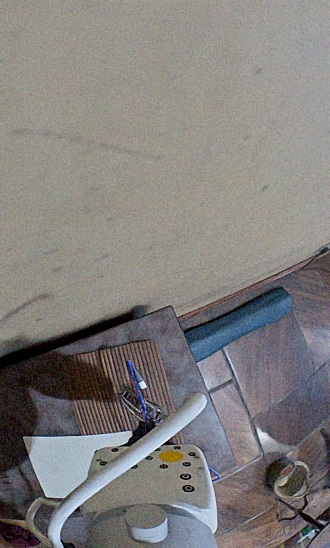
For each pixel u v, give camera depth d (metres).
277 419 1.116
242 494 0.963
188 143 0.091
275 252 0.477
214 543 0.059
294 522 0.861
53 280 0.174
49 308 0.231
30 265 0.136
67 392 0.343
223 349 1.201
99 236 0.144
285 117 0.081
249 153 0.110
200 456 0.156
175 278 0.336
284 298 1.207
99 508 0.089
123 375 0.359
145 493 0.105
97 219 0.125
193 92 0.061
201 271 0.360
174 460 0.149
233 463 0.334
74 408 0.335
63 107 0.050
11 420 0.313
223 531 0.860
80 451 0.315
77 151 0.073
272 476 0.948
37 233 0.110
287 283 1.350
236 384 1.157
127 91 0.054
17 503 0.253
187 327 1.209
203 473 0.130
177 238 0.199
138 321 0.388
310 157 0.126
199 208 0.160
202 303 0.905
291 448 1.068
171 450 0.169
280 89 0.060
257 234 0.282
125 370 0.361
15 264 0.125
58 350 0.360
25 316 0.220
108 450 0.169
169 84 0.055
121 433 0.332
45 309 0.228
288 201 0.204
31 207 0.090
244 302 1.280
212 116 0.076
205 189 0.137
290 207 0.224
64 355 0.359
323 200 0.238
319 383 1.199
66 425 0.327
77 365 0.354
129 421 0.340
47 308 0.228
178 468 0.137
